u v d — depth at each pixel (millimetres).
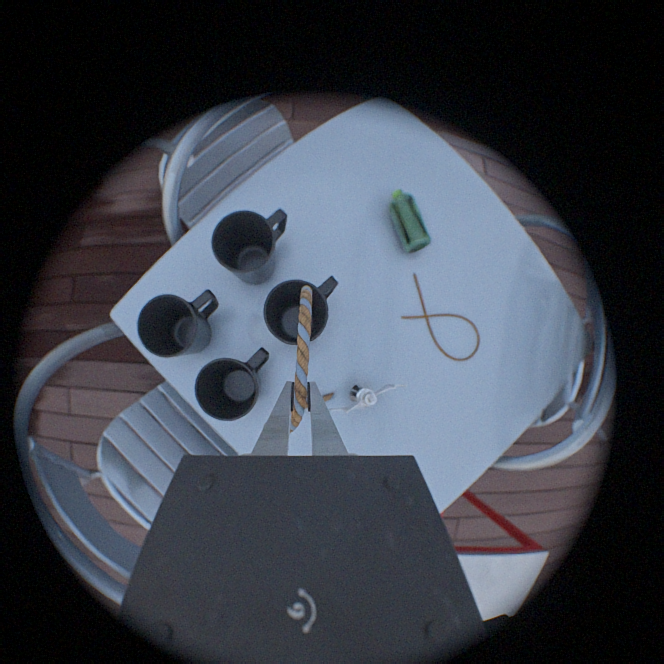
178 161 330
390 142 419
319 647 61
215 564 78
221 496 100
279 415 177
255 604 70
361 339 451
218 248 357
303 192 423
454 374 464
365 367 456
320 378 454
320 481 108
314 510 97
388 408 464
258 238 400
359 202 429
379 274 442
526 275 453
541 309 460
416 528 91
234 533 88
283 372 450
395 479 108
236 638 61
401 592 73
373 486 107
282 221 378
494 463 503
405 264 442
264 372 449
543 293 457
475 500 852
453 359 459
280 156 415
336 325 447
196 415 741
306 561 81
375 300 446
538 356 468
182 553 80
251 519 93
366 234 435
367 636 63
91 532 333
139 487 603
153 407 690
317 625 66
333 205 427
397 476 112
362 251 437
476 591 540
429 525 92
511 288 454
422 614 68
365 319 448
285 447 150
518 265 450
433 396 466
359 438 467
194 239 423
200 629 62
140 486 605
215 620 65
